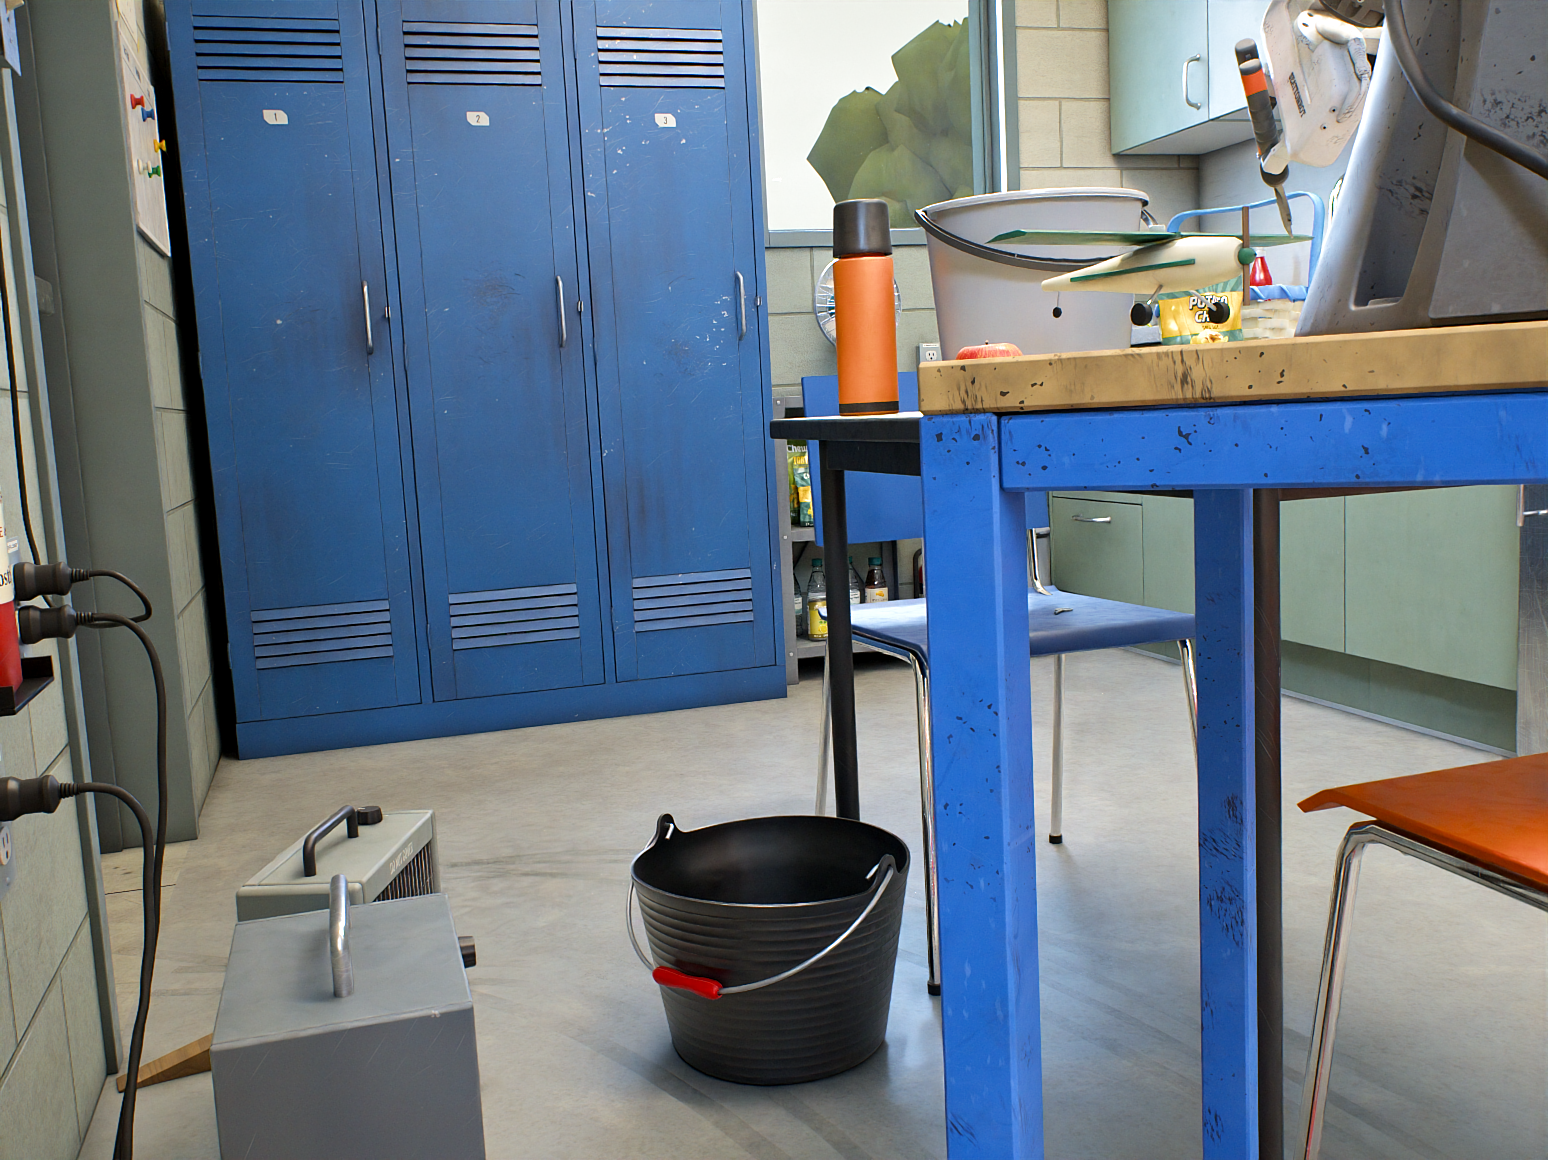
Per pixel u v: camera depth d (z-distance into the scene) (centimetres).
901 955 191.2
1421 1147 137.1
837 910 150.8
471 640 338.1
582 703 347.8
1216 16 368.2
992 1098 44.2
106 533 253.5
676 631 352.7
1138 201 164.2
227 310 314.4
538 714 344.8
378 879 136.7
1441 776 107.7
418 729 336.7
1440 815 98.9
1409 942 186.6
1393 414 35.8
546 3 327.7
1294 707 323.1
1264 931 97.8
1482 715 278.5
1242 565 71.3
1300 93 116.8
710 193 343.7
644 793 279.2
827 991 153.2
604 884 226.4
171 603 257.9
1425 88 39.1
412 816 153.4
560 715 346.5
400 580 331.6
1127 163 426.9
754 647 359.4
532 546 339.9
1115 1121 145.0
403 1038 99.5
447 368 329.7
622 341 341.1
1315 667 325.9
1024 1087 44.4
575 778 293.6
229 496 318.6
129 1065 108.0
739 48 342.1
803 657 380.0
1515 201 37.7
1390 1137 139.2
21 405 153.6
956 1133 45.1
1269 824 96.9
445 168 324.9
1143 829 240.0
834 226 173.4
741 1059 155.3
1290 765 274.9
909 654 181.2
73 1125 147.8
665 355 344.6
